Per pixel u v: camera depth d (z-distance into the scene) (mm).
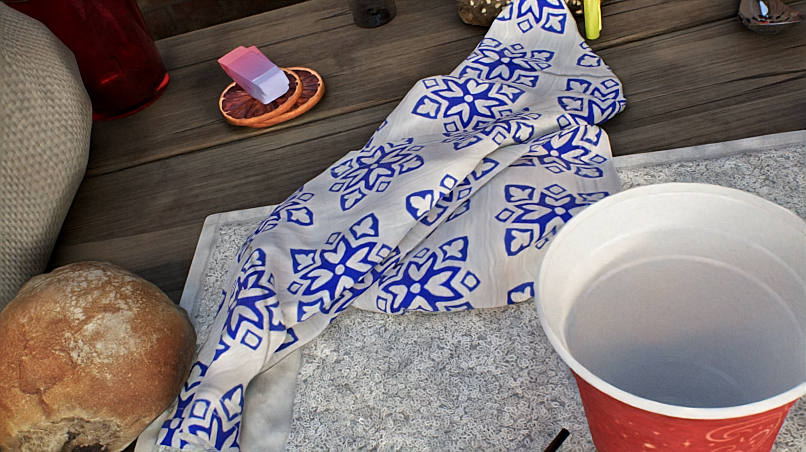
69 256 453
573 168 386
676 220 234
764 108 409
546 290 216
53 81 431
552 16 489
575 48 485
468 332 341
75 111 445
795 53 436
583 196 359
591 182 372
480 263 335
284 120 499
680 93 433
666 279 248
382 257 363
